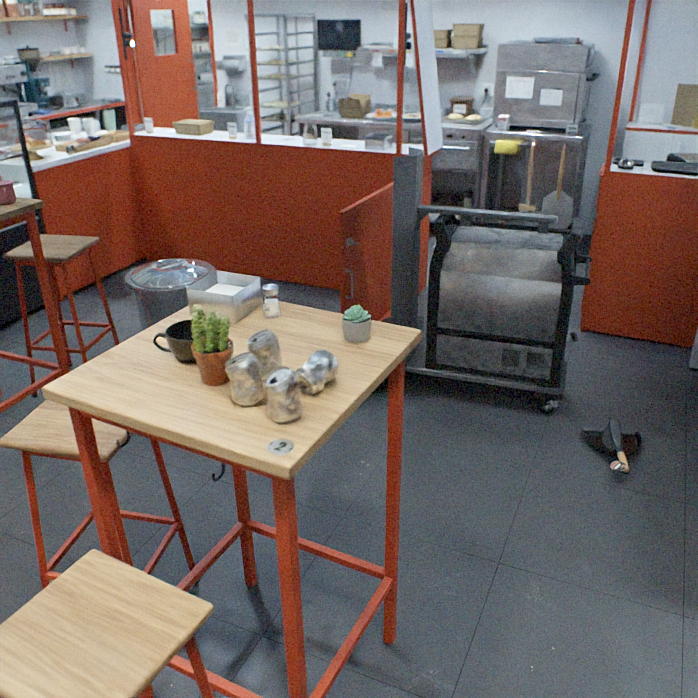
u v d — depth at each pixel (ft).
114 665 3.717
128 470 9.320
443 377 11.569
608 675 6.372
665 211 11.618
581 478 9.067
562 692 6.222
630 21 10.657
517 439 9.902
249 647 6.714
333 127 20.362
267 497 8.789
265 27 19.991
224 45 20.749
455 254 10.006
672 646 6.648
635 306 12.513
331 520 8.385
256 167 14.616
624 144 16.476
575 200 18.208
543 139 15.995
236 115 20.301
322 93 20.130
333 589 7.386
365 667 6.498
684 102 16.231
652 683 6.282
